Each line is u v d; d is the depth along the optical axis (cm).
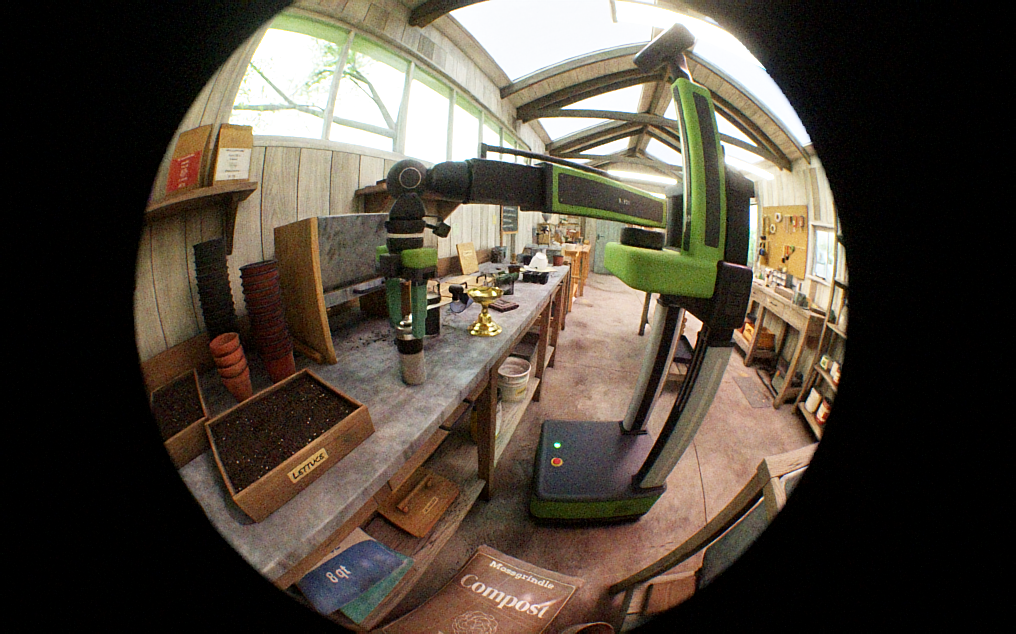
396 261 38.4
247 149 33.8
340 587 20.9
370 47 76.7
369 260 66.2
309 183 65.2
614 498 67.3
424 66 99.0
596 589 41.4
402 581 37.8
